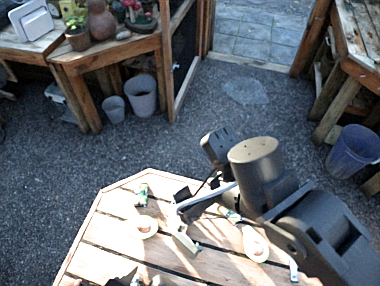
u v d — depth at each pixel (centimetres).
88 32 126.9
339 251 23.2
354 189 163.9
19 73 234.2
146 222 66.9
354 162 147.6
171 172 173.2
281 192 26.8
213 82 230.1
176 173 173.3
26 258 137.9
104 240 68.1
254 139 30.9
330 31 175.6
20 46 130.5
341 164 156.5
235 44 268.4
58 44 137.7
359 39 137.1
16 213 155.0
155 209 73.8
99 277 62.2
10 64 231.0
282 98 217.9
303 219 23.4
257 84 227.9
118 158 180.7
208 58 252.9
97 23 127.2
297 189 28.0
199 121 201.3
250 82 229.5
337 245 22.9
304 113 206.8
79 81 152.9
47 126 199.8
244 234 65.9
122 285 29.9
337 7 162.8
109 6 149.9
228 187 32.7
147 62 212.2
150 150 185.1
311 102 215.5
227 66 245.0
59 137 193.0
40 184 167.5
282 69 241.9
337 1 168.7
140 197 73.7
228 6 327.2
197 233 69.4
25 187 165.9
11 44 132.1
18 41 133.8
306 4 338.9
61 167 176.1
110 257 65.4
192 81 230.9
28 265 135.9
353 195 160.7
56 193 163.8
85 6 144.7
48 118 200.8
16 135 194.1
